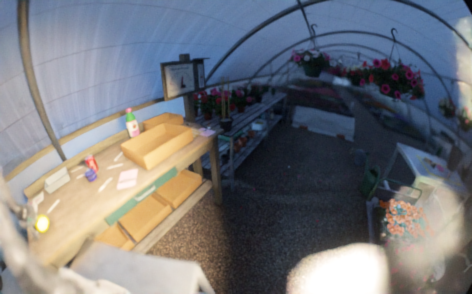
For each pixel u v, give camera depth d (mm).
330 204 1545
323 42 3392
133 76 1100
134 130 1116
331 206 1518
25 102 369
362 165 2119
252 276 984
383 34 1681
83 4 294
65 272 192
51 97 555
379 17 1107
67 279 154
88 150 898
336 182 1847
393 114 4590
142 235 990
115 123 1411
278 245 1209
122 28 611
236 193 1797
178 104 2231
